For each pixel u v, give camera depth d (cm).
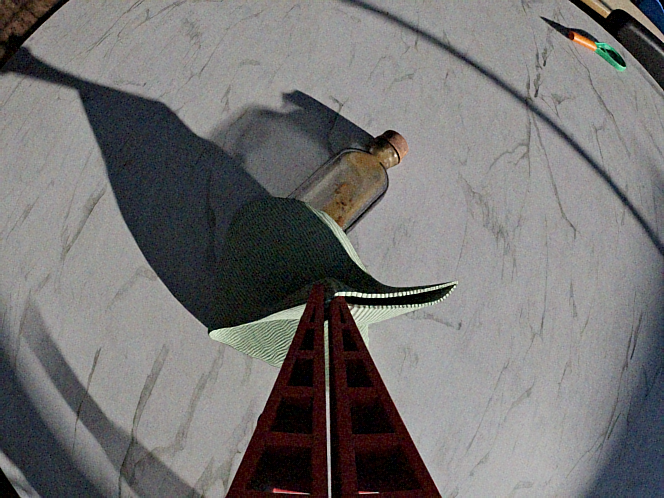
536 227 24.7
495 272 23.6
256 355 21.5
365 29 30.1
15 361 20.1
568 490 18.3
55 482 17.1
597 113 29.1
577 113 28.7
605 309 22.9
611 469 18.4
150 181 25.0
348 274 21.0
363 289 20.2
